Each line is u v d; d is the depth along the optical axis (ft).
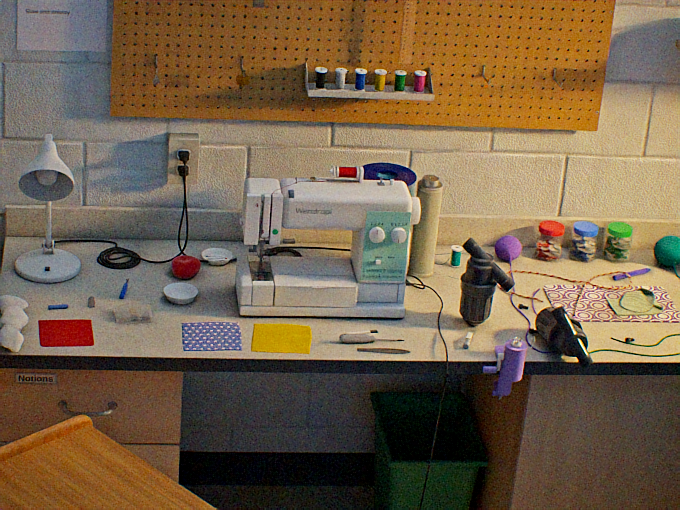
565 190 14.184
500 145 13.952
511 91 13.639
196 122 13.625
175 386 12.397
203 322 12.698
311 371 12.350
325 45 13.329
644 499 13.239
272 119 13.559
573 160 14.070
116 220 13.793
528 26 13.410
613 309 13.279
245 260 13.043
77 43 13.238
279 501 14.940
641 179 14.204
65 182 12.569
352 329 12.757
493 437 13.752
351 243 13.147
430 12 13.287
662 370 12.632
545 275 13.776
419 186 13.306
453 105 13.646
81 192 13.801
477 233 14.142
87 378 12.302
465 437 14.311
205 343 12.414
